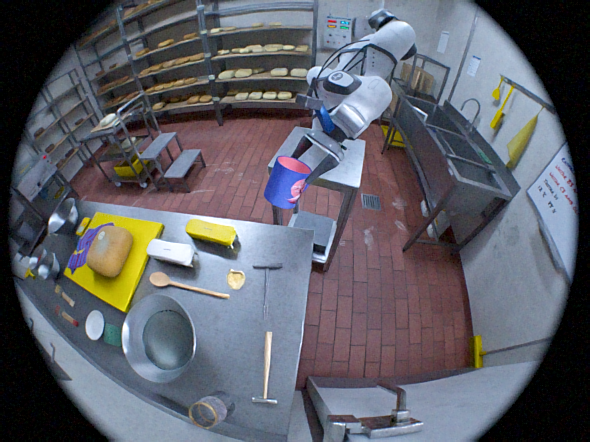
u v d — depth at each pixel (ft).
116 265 1.692
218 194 6.526
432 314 4.167
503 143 3.011
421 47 5.729
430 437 0.515
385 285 4.728
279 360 1.483
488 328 2.955
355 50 1.780
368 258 5.188
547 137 1.677
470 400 0.853
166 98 9.033
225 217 5.967
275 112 10.061
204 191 6.622
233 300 1.794
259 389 1.322
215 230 2.038
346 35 6.018
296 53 6.187
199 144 8.438
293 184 1.493
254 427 1.104
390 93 1.311
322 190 6.618
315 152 2.891
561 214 1.510
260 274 1.956
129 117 4.935
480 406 0.667
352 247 5.389
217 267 1.988
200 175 7.125
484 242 3.780
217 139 8.607
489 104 3.232
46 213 5.251
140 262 1.905
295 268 1.997
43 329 0.912
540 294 1.785
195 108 10.087
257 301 1.796
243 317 1.702
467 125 4.238
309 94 1.195
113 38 5.537
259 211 6.099
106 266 1.594
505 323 2.488
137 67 7.474
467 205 3.573
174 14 5.338
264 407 1.224
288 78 7.124
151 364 1.228
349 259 5.182
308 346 3.934
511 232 2.859
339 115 1.302
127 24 4.953
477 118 3.859
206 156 7.833
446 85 5.098
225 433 0.934
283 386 1.345
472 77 3.617
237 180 6.908
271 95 7.929
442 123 5.338
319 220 4.893
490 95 3.101
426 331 3.928
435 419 0.727
